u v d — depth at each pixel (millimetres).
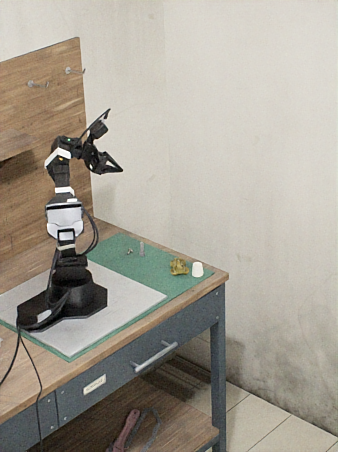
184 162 3621
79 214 2568
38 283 3009
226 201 3544
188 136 3555
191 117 3508
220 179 3524
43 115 3106
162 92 3530
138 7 3307
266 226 3452
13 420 2508
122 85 3363
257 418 3715
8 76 2952
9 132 2987
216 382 3237
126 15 3276
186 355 4048
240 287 3664
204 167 3558
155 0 3359
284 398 3726
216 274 3041
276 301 3558
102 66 3263
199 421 3364
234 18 3199
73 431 3342
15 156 2965
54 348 2705
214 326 3137
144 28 3360
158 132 3579
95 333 2754
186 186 3663
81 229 2552
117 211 3540
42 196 3209
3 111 2978
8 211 3117
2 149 2872
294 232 3369
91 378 2695
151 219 3700
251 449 3561
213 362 3209
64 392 2626
